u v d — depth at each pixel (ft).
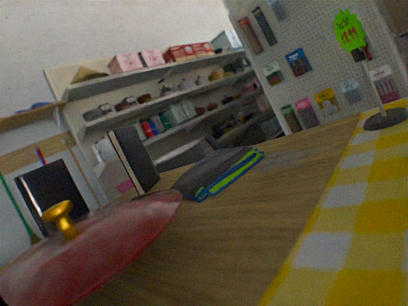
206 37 13.043
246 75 13.684
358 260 0.437
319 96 5.051
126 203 0.850
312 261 0.499
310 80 5.220
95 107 7.681
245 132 11.688
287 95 5.678
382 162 0.744
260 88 12.619
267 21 5.337
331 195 0.721
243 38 5.856
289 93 5.629
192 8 12.977
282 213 0.767
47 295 0.465
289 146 1.489
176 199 0.844
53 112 6.655
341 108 5.017
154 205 0.802
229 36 12.081
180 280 0.660
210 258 0.706
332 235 0.548
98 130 7.538
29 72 6.722
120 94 8.423
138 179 2.233
